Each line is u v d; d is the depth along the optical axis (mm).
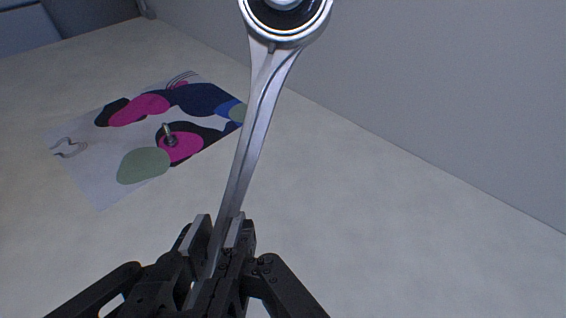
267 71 163
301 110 726
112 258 470
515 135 468
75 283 443
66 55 907
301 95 768
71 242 488
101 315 414
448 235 497
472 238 493
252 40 161
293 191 558
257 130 171
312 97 744
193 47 945
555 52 382
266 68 162
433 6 449
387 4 494
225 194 174
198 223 176
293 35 155
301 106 737
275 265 137
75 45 951
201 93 769
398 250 478
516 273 454
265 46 161
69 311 123
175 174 587
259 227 507
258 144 172
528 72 413
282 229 504
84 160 609
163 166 598
